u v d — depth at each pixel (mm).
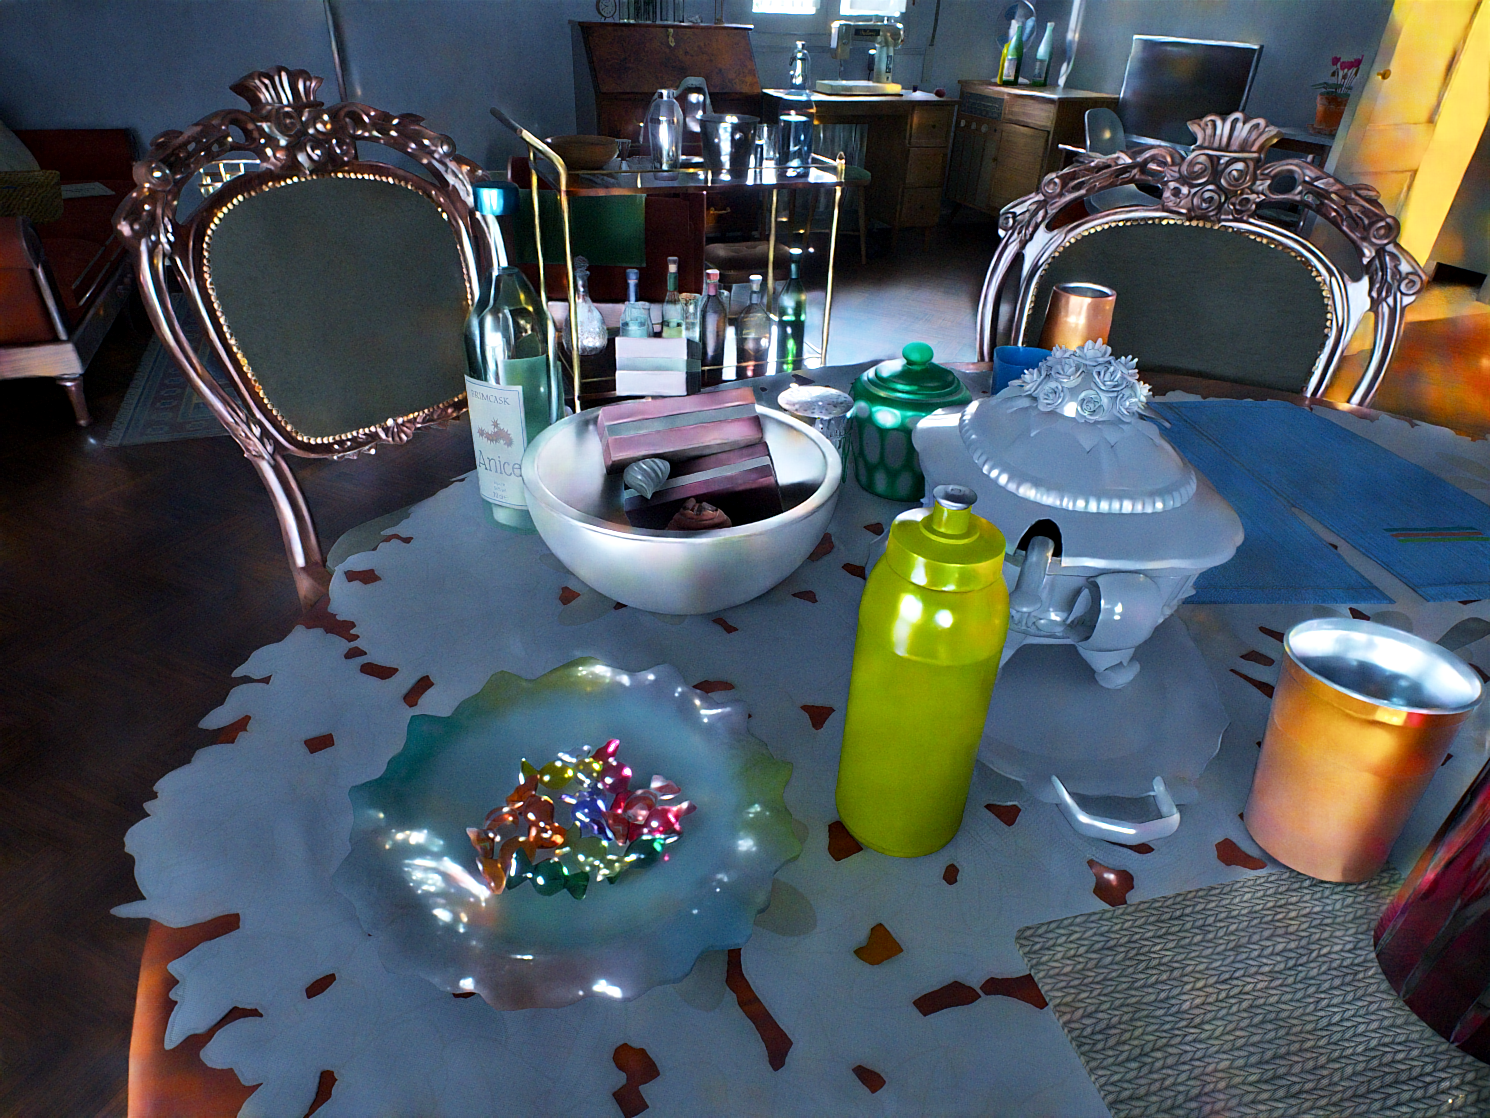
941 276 4577
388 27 4085
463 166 1418
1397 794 462
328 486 2472
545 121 4517
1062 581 538
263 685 611
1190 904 485
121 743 1630
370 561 744
